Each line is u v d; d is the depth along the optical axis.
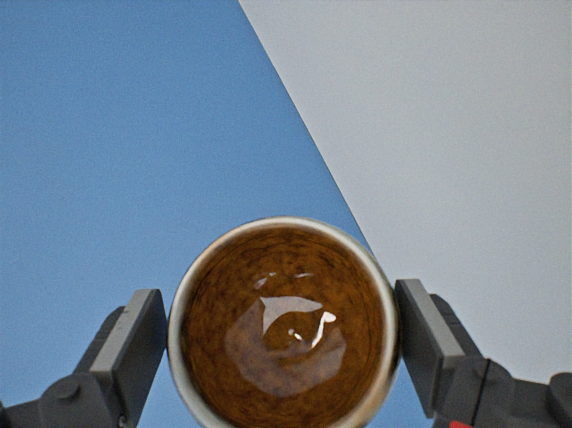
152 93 0.459
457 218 0.201
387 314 0.114
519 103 0.126
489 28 0.124
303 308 0.154
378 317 0.126
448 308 0.115
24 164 0.442
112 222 0.423
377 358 0.115
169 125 0.448
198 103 0.454
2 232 0.423
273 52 0.433
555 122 0.116
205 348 0.138
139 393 0.104
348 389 0.132
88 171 0.437
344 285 0.146
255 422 0.125
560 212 0.130
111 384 0.092
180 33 0.478
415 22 0.161
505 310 0.195
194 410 0.111
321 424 0.119
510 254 0.170
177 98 0.456
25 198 0.432
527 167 0.136
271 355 0.149
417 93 0.184
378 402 0.109
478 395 0.080
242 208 0.423
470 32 0.133
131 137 0.446
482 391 0.081
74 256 0.415
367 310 0.136
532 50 0.112
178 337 0.121
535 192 0.138
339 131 0.330
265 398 0.138
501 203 0.160
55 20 0.488
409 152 0.221
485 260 0.193
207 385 0.127
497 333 0.215
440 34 0.149
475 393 0.081
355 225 0.415
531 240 0.151
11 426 0.082
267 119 0.447
